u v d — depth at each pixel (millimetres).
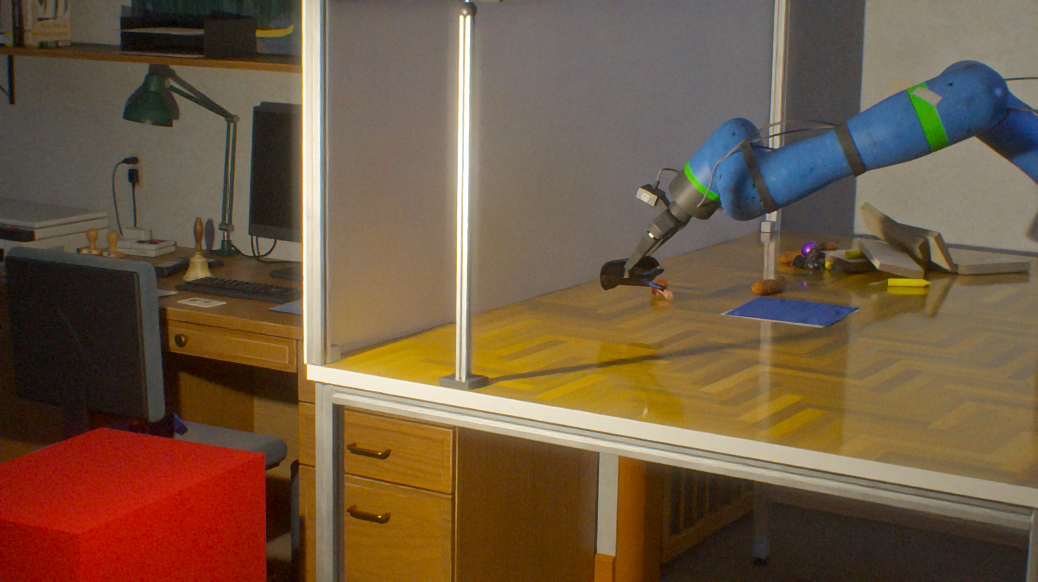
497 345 3304
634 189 4067
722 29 4350
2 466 3639
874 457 2621
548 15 3672
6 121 5516
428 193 3385
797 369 3159
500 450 4174
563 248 3830
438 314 3460
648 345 3326
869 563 4860
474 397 2955
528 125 3656
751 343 3358
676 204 3486
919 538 5073
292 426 5070
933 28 4944
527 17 3606
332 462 3150
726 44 4378
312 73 3037
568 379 3057
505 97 3571
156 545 3452
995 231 4941
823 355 3270
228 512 3665
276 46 4933
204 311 4299
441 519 4042
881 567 4830
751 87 4525
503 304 3654
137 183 5268
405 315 3368
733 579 4722
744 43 4462
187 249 5141
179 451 3771
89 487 3513
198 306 4355
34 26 5125
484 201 3551
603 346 3311
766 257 4285
